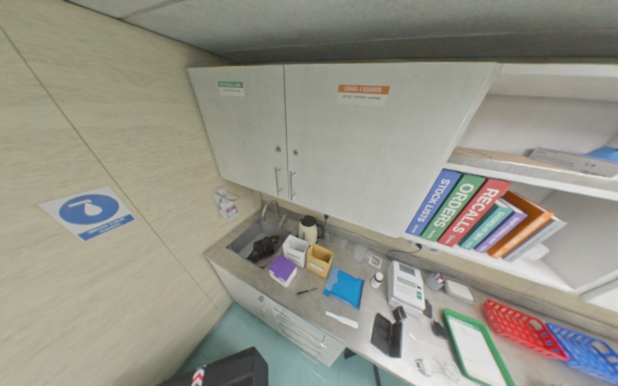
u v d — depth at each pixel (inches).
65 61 14.80
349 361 43.97
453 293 31.55
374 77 14.62
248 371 24.97
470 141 22.50
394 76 13.96
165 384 22.88
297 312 27.25
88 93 16.56
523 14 10.85
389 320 26.78
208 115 27.11
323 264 30.71
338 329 25.57
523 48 15.41
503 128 20.39
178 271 31.83
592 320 26.65
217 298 45.22
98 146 18.19
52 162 15.59
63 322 18.83
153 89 21.38
